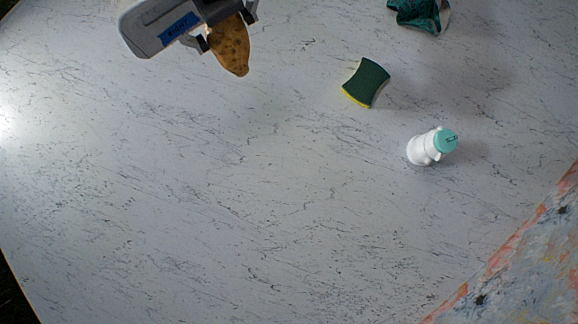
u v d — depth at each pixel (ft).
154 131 2.165
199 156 2.146
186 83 2.200
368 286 2.054
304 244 2.085
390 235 2.089
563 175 2.125
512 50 2.230
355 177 2.130
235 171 2.135
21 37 2.265
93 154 2.150
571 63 2.225
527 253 1.758
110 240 2.085
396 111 2.175
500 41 2.237
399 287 2.052
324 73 2.204
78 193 2.120
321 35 2.234
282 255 2.078
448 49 2.226
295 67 2.209
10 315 4.574
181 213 2.107
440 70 2.208
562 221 1.709
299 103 2.182
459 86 2.196
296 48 2.224
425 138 1.797
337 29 2.239
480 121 2.169
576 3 2.294
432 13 2.236
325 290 2.053
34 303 2.025
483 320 1.561
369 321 2.028
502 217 2.096
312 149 2.149
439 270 2.061
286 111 2.176
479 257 2.068
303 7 2.259
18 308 4.546
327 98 2.185
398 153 2.145
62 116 2.182
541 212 1.998
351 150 2.148
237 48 1.239
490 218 2.096
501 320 1.448
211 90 2.194
